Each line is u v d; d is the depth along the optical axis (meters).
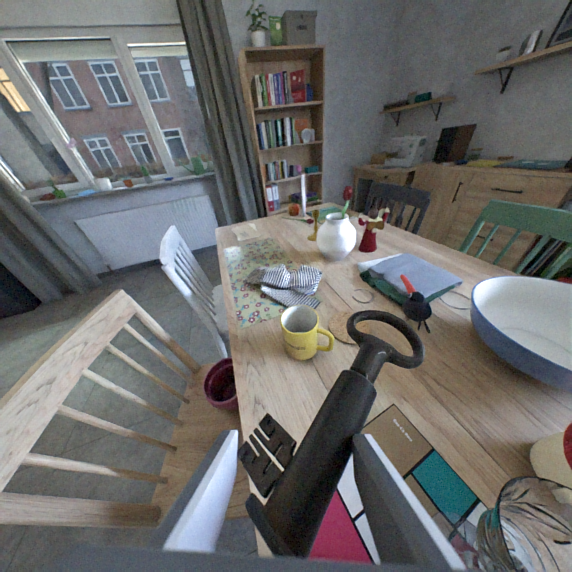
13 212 1.678
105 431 1.016
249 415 0.343
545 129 1.393
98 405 1.132
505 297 0.423
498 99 1.564
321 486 0.078
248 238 0.993
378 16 1.991
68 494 0.834
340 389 0.106
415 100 2.002
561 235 0.572
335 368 0.394
